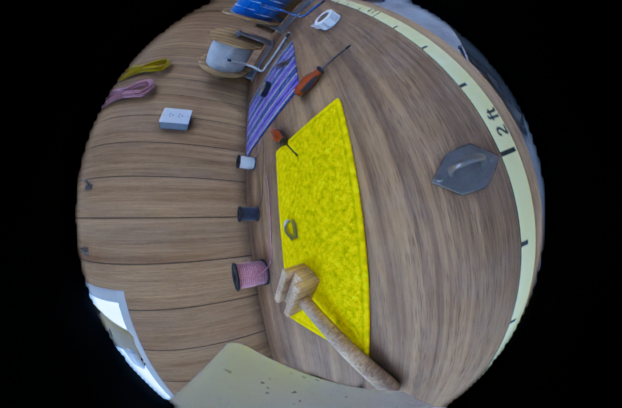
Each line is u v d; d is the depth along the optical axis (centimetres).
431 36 7.5
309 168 25.6
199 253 42.2
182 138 44.9
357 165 18.9
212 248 45.2
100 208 21.3
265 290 42.5
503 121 5.4
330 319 20.5
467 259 9.5
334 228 21.4
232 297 44.7
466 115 8.6
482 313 7.2
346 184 19.8
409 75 12.1
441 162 11.3
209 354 33.3
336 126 20.8
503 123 5.4
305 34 27.6
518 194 5.5
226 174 53.9
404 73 12.4
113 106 20.0
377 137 16.4
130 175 30.9
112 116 21.5
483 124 7.4
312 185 25.1
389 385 11.2
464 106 8.5
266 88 40.9
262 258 43.1
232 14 22.1
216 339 36.8
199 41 51.4
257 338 44.8
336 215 21.2
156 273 32.1
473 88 6.9
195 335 33.3
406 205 14.3
